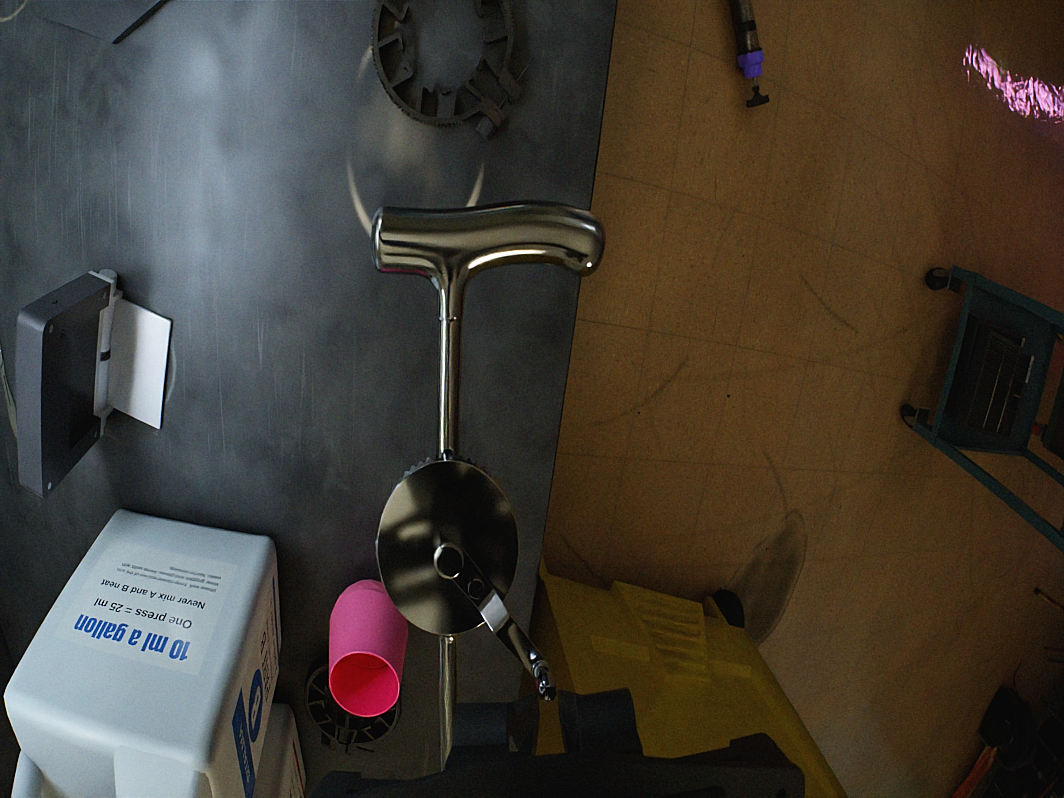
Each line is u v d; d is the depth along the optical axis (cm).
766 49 123.6
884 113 134.6
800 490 171.1
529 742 20.8
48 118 28.5
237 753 29.0
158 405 36.9
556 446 45.1
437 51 34.0
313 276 37.1
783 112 129.8
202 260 35.0
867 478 177.4
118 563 33.0
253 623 34.7
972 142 143.3
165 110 31.1
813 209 140.2
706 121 127.3
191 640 30.3
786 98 128.6
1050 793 245.4
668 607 141.9
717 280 141.4
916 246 151.2
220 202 34.0
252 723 33.0
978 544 214.6
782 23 121.9
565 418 145.4
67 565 39.5
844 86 130.0
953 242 154.1
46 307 25.0
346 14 32.0
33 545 38.1
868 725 238.5
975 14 128.2
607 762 12.3
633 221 132.2
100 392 34.5
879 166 139.7
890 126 136.2
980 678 270.2
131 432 37.4
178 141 32.0
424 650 49.2
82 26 26.5
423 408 41.8
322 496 42.5
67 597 28.7
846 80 129.6
